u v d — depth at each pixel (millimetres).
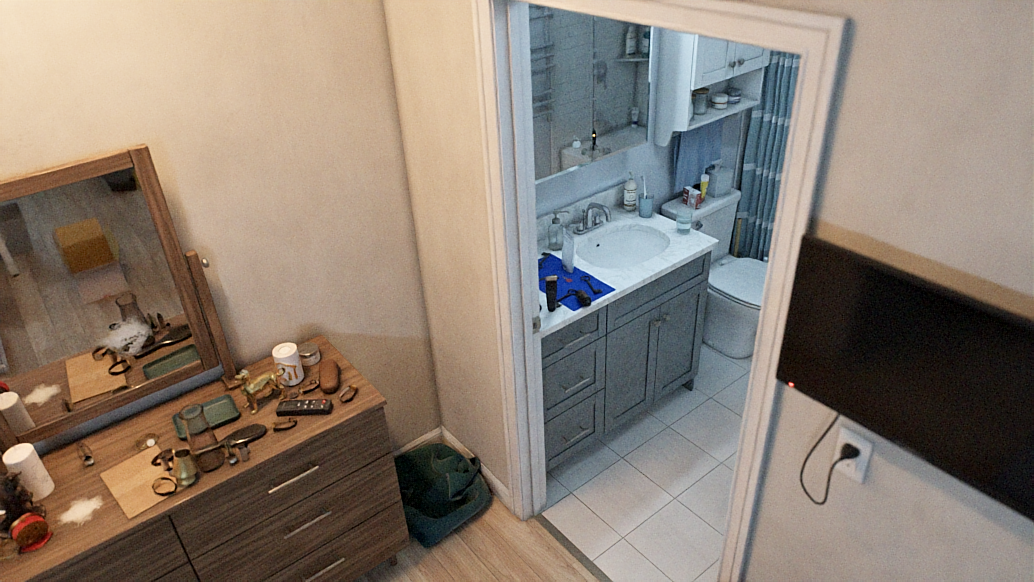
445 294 2726
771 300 1468
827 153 1256
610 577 2679
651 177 3507
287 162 2305
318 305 2597
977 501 1269
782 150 3689
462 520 2867
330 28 2218
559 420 2900
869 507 1470
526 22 1940
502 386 2588
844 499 1517
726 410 3421
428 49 2180
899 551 1449
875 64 1132
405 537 2652
